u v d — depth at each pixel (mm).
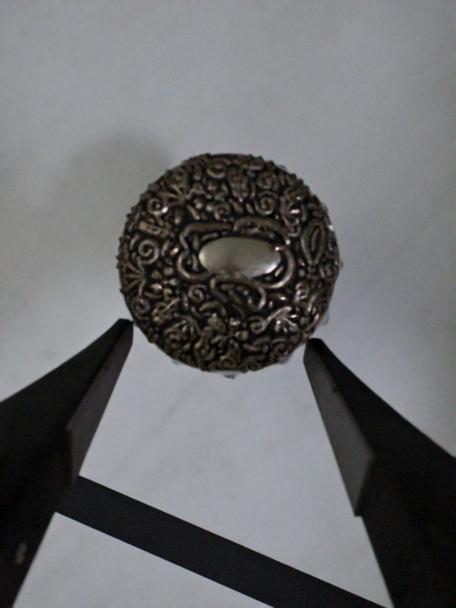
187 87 236
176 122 237
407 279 232
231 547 245
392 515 73
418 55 227
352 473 89
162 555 248
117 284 243
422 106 228
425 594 61
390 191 231
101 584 252
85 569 252
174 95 236
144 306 110
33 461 69
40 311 247
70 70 240
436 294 232
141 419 246
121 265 112
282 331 108
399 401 235
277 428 241
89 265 244
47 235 245
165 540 248
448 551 61
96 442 248
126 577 250
